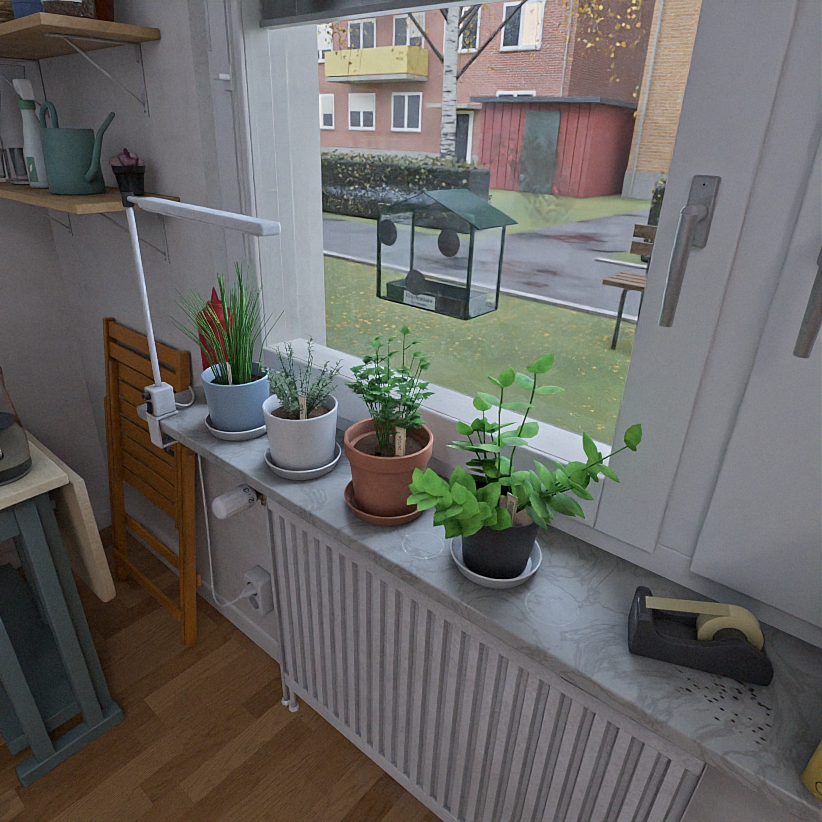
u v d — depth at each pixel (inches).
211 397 40.50
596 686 24.16
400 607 37.78
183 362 52.49
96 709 52.04
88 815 46.84
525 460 32.95
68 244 63.25
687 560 28.98
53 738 52.77
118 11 43.36
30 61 54.26
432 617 35.91
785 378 23.09
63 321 69.01
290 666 51.09
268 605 57.12
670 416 26.69
